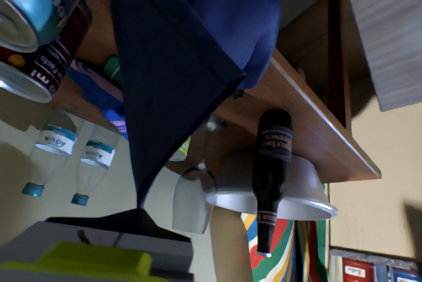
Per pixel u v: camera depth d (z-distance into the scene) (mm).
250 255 789
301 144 421
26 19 114
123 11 135
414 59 238
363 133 997
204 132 449
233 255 795
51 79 187
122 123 463
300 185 412
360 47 937
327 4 799
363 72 1058
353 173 515
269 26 207
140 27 132
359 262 839
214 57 131
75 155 506
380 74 265
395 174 842
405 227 764
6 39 134
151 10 128
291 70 268
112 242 90
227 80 130
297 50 1007
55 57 188
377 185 879
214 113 370
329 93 620
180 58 131
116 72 308
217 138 465
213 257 732
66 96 408
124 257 68
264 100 312
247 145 472
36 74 174
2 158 423
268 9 172
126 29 137
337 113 575
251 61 241
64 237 85
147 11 128
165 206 641
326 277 913
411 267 707
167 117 137
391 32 215
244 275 817
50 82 187
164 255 92
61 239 83
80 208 497
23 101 457
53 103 447
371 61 250
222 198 665
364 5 197
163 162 141
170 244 99
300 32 921
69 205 484
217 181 508
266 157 295
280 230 722
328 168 513
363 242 850
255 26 170
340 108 574
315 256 950
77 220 102
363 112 1031
